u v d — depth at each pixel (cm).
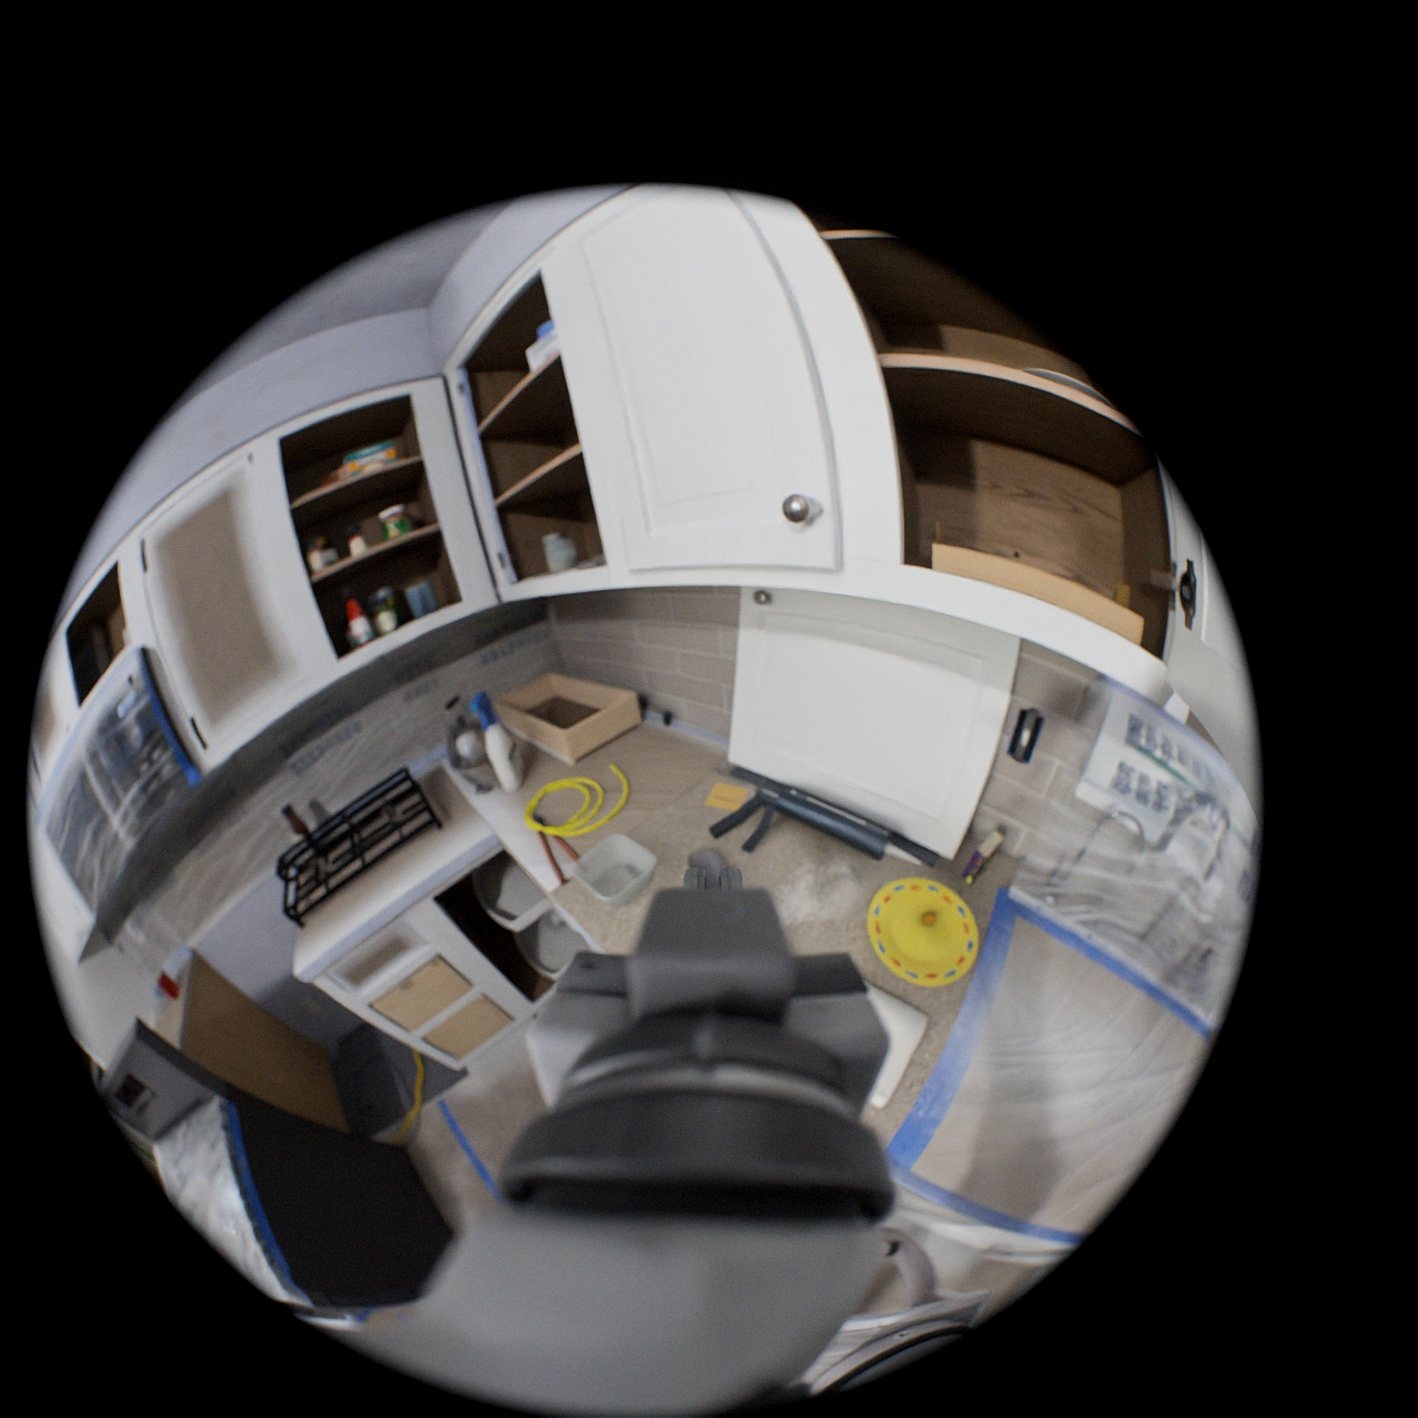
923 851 58.3
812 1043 5.5
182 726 42.0
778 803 72.3
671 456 33.4
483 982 105.4
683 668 99.8
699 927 7.4
